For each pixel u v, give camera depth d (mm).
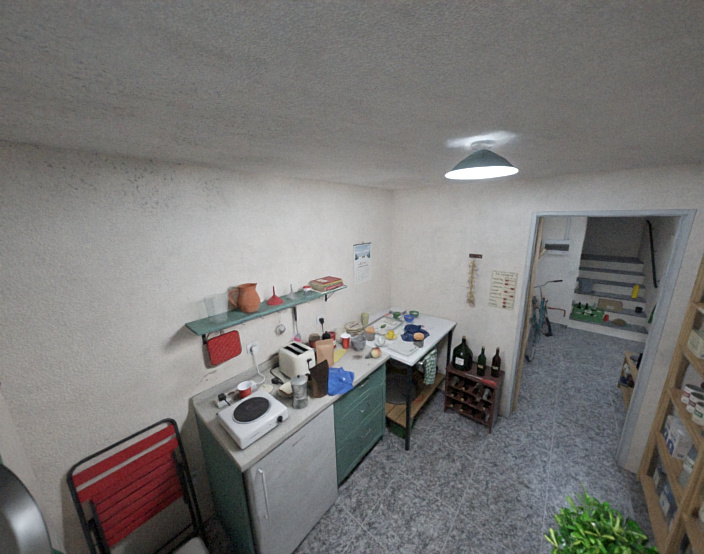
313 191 2002
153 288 1303
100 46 418
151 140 927
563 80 544
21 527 564
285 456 1343
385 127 821
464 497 1805
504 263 2260
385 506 1756
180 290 1397
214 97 601
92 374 1172
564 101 647
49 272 1034
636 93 608
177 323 1407
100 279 1150
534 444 2213
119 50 429
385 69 495
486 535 1590
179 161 1279
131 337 1262
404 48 433
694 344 1528
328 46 425
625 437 1964
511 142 1013
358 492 1847
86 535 1175
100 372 1192
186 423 1513
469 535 1592
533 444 2213
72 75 502
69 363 1111
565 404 2670
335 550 1528
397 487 1877
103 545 1248
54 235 1031
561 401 2713
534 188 2020
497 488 1862
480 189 2270
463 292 2546
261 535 1291
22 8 341
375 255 2760
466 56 457
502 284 2291
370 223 2616
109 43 411
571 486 1869
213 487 1586
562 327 4431
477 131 873
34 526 576
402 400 2413
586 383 2994
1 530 529
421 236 2722
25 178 959
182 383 1467
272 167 1465
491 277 2340
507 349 2382
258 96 599
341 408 1712
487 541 1561
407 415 2085
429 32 396
